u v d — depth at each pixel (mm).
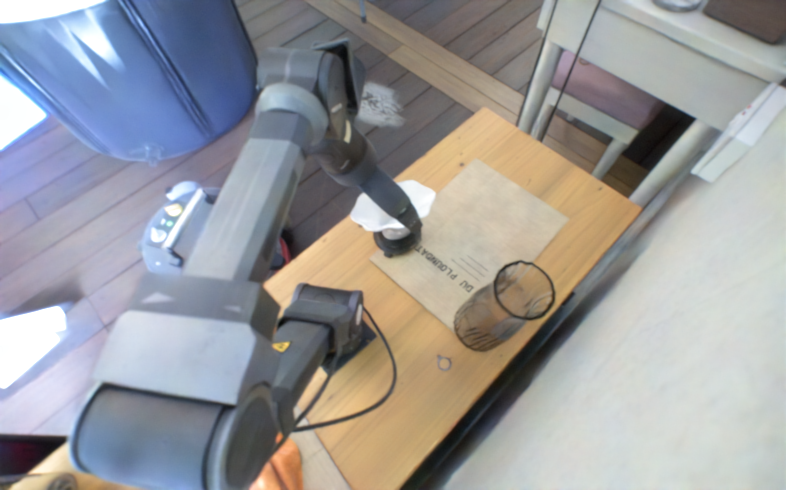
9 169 1530
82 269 1315
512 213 695
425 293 632
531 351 979
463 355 588
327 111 323
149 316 213
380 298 635
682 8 643
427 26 1847
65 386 1139
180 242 976
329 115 324
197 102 1375
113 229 1384
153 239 974
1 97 1499
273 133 283
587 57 795
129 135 1359
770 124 544
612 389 253
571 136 1506
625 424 195
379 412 556
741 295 195
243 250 233
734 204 361
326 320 417
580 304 932
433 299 626
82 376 1151
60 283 1293
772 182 307
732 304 196
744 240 257
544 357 723
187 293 218
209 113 1433
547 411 363
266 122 288
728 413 132
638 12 666
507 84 1649
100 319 1231
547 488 218
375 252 669
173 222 1000
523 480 266
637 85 758
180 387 196
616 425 203
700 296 246
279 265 1014
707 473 118
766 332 150
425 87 1659
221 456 185
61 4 955
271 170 265
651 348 250
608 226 681
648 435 167
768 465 101
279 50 315
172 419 193
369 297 636
